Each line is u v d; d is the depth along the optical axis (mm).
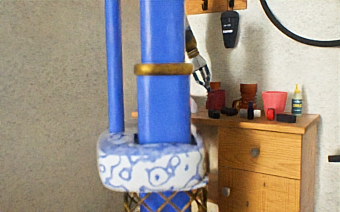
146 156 853
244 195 1358
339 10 1422
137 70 914
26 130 1250
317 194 1543
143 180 857
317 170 1533
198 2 1767
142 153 857
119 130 1053
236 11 1675
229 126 1355
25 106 1242
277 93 1400
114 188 877
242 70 1686
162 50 920
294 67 1546
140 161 850
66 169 1419
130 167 852
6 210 1193
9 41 1177
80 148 1480
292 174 1244
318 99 1502
